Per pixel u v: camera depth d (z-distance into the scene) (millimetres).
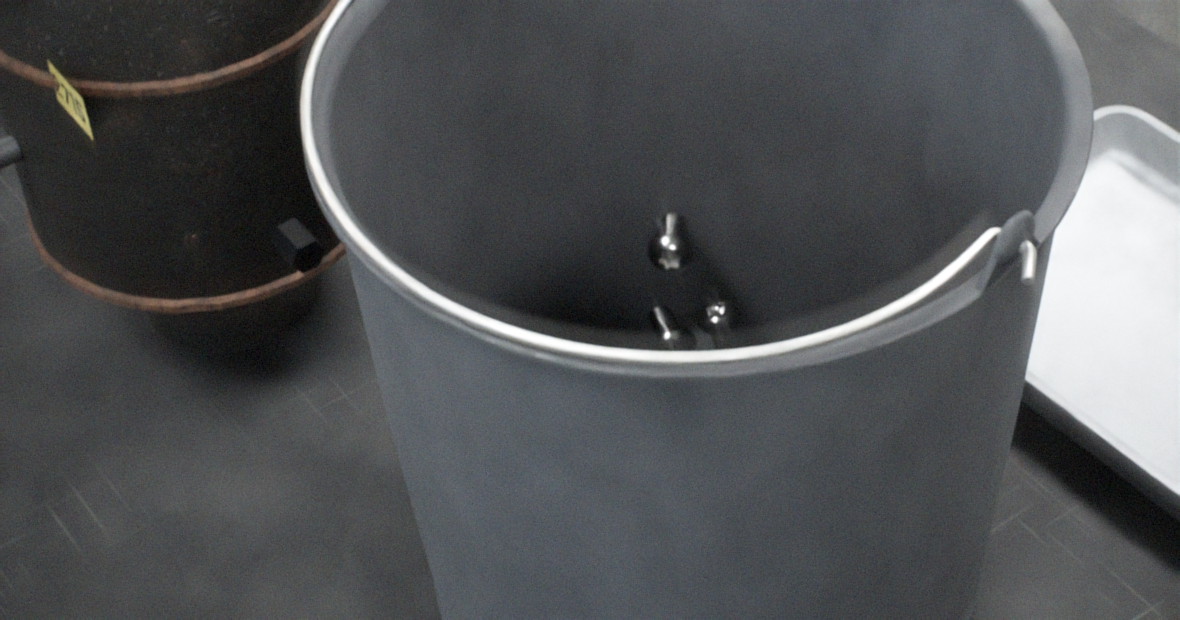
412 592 1031
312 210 1060
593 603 874
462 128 989
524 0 977
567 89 1017
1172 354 1128
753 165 1058
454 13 954
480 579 911
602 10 998
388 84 930
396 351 843
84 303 1170
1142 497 1064
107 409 1116
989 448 889
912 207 1025
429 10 940
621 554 845
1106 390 1111
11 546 1055
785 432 794
